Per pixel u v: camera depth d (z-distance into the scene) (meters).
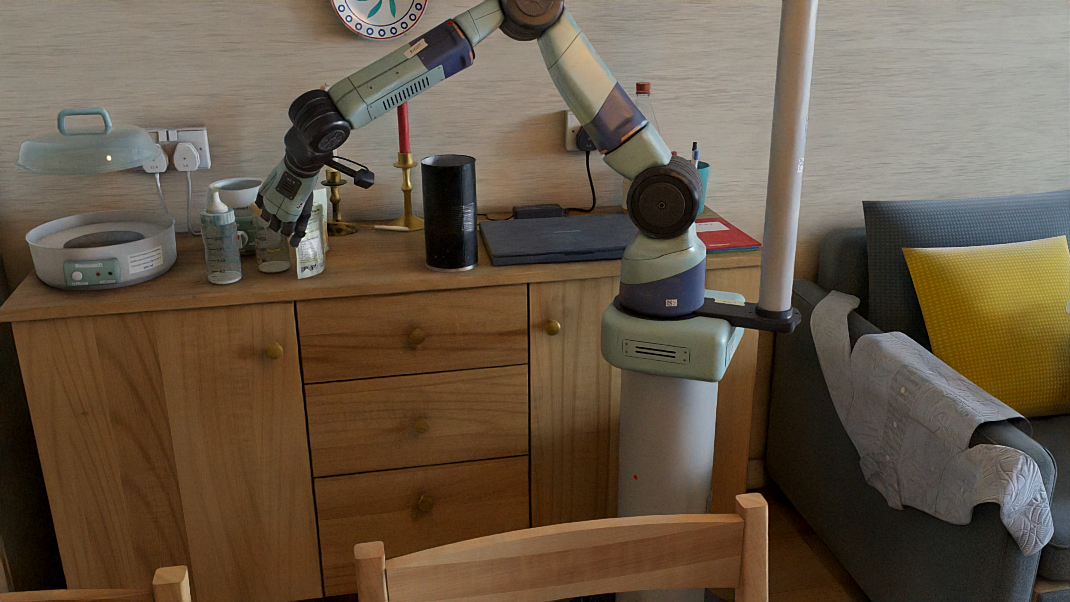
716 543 0.945
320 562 1.990
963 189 2.440
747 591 0.951
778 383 2.430
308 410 1.848
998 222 2.188
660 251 1.608
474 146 2.156
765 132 2.281
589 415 1.973
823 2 2.201
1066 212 2.234
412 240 2.017
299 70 2.027
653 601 1.811
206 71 1.992
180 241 2.022
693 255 1.606
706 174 2.154
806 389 2.272
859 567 2.098
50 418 1.754
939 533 1.791
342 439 1.883
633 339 1.617
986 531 1.660
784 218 1.547
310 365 1.817
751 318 1.610
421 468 1.939
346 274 1.821
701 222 2.083
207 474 1.852
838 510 2.173
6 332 2.023
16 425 2.039
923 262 2.084
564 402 1.951
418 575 0.886
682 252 1.601
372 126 2.097
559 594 0.946
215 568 1.924
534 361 1.907
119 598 0.835
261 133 2.056
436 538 2.002
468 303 1.837
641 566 0.950
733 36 2.187
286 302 1.766
